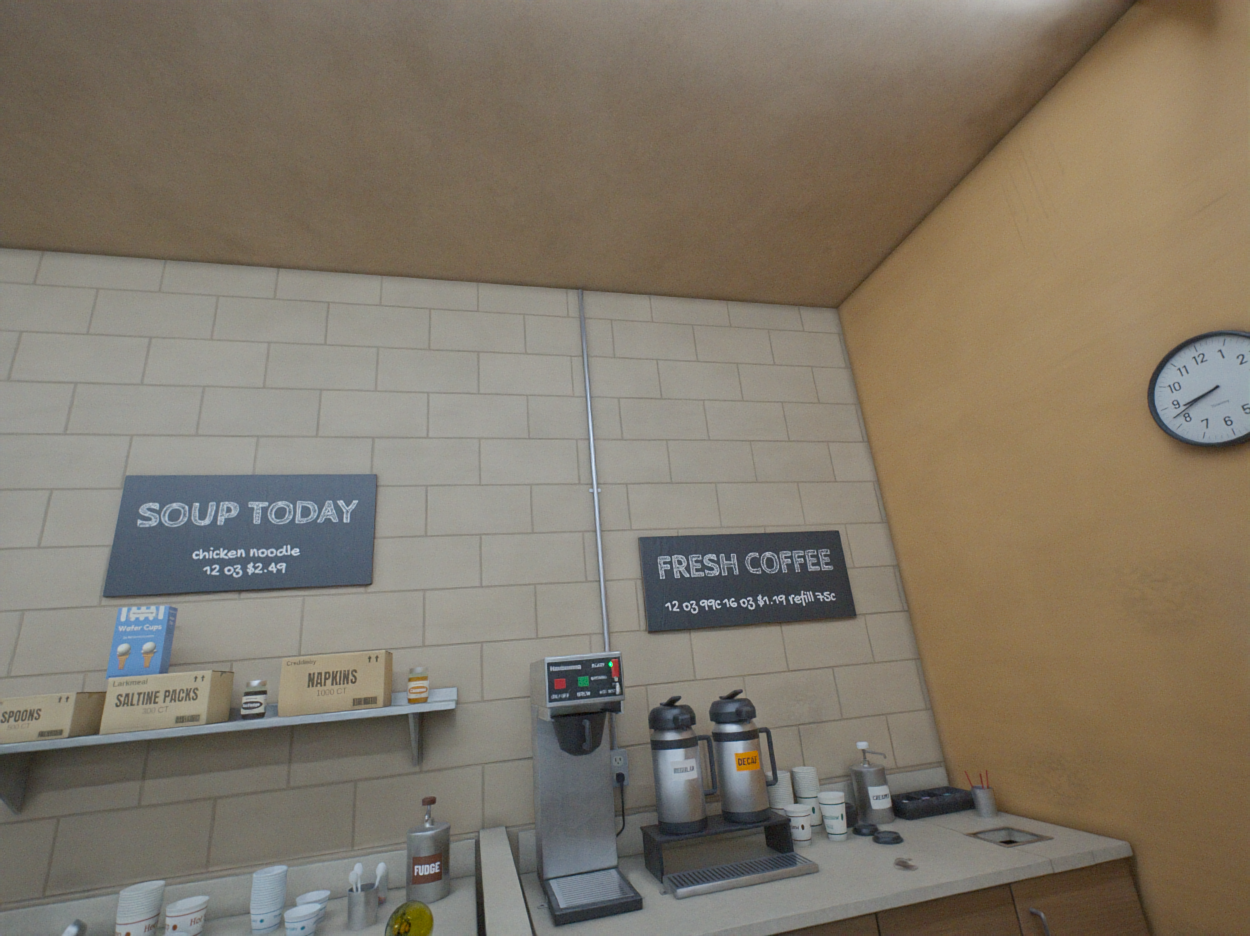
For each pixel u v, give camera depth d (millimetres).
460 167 2088
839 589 2582
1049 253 2003
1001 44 1829
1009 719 2158
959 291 2370
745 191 2311
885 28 1751
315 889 1821
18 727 1612
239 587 2048
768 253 2676
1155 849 1700
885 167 2257
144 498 2071
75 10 1524
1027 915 1630
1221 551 1548
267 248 2378
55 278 2265
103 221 2177
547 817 1839
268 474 2210
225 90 1755
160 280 2357
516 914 1233
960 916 1587
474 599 2233
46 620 1904
